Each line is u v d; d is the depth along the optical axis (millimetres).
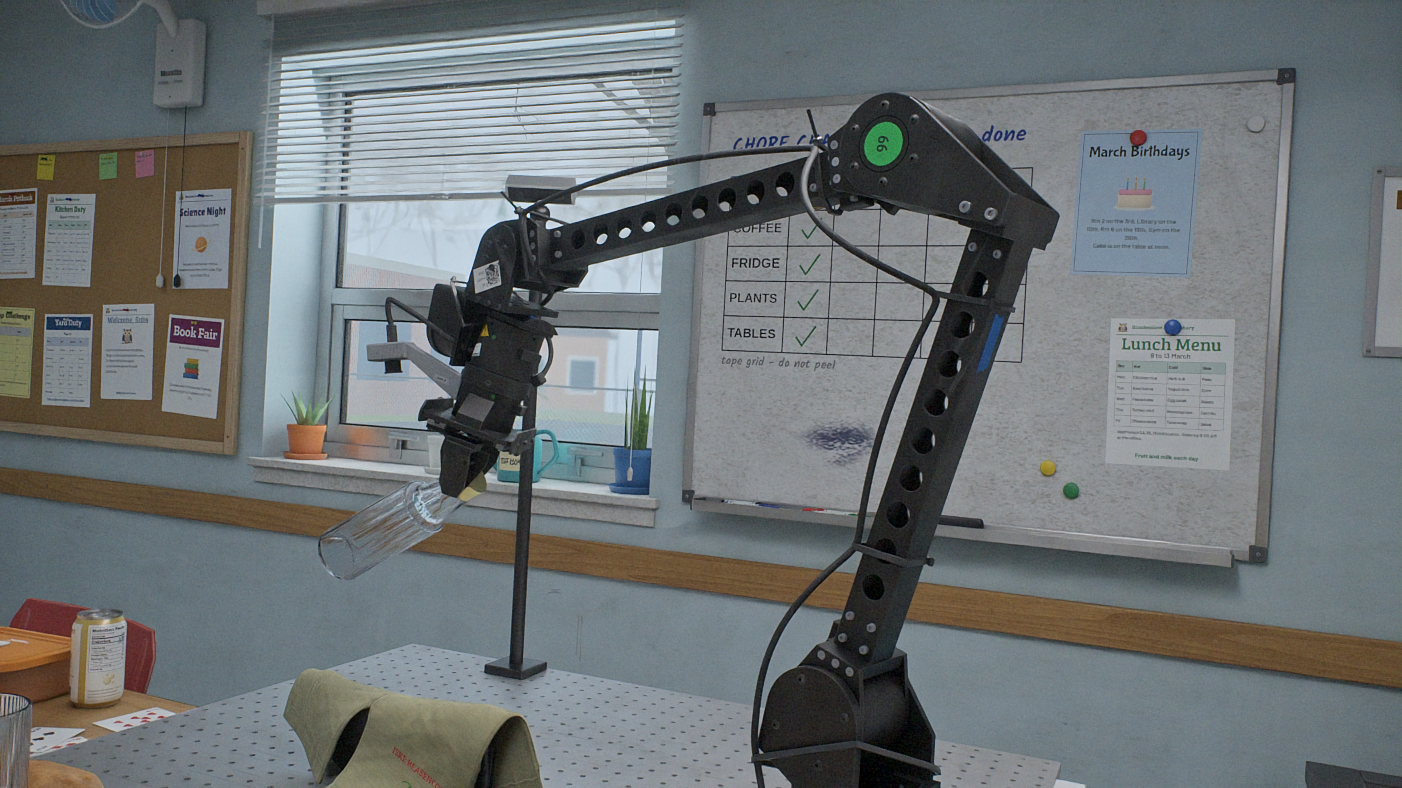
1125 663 2091
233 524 3020
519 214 952
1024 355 2165
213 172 3072
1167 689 2060
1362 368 1938
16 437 3423
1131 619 2073
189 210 3106
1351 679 1924
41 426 3342
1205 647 2020
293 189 3054
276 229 3006
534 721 1237
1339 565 1948
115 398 3221
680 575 2460
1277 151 1988
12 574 3421
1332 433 1955
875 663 751
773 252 2385
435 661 1468
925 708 2246
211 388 3062
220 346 3050
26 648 1499
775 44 2402
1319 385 1965
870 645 748
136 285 3192
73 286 3304
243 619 3021
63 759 1044
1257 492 1993
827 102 2334
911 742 783
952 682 2225
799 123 2365
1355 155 1947
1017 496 2167
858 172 733
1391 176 1919
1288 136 1976
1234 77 2014
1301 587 1972
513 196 1426
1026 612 2152
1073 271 2129
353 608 2863
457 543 2711
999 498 2181
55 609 1809
